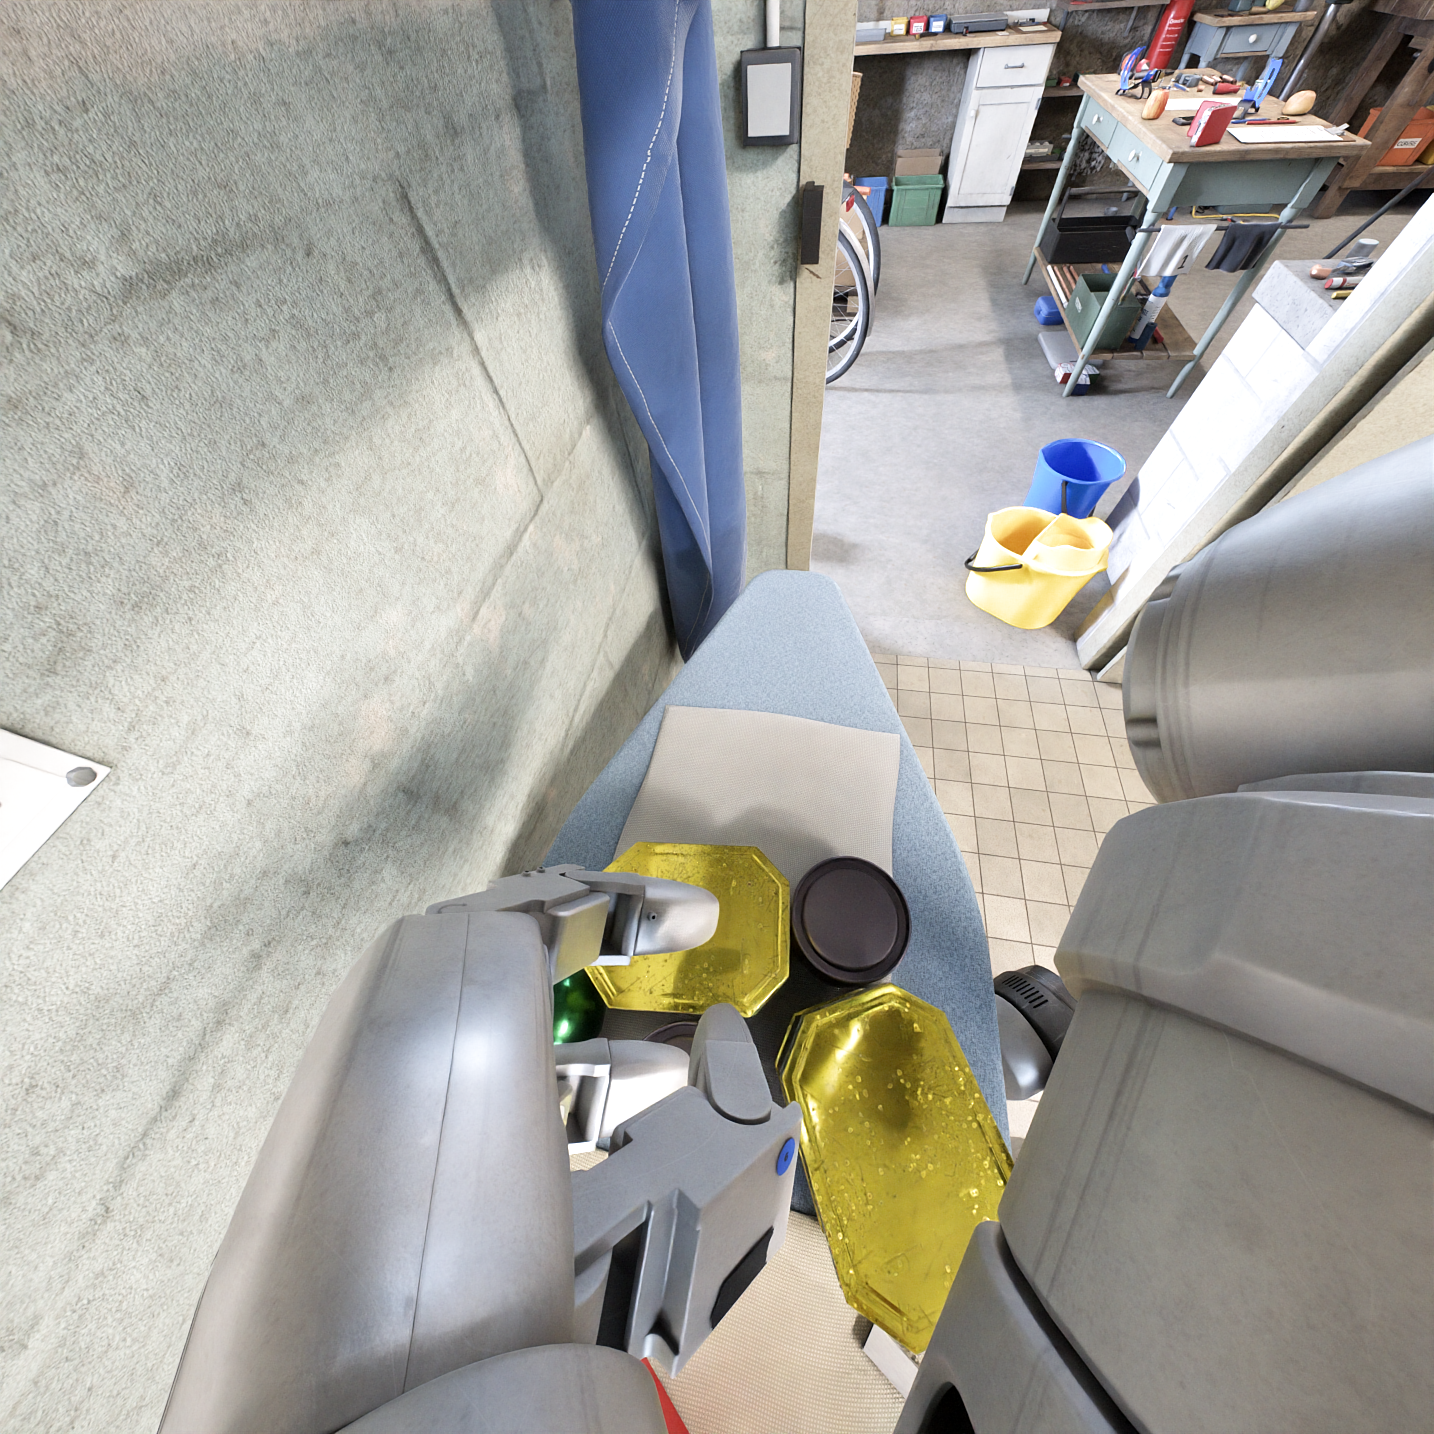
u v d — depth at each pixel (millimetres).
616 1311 82
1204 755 76
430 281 301
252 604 222
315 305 237
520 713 444
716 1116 101
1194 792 81
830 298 827
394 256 276
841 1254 205
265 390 220
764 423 1025
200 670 206
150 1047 203
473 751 384
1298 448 918
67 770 169
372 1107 62
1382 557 62
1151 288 2552
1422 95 2939
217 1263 55
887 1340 242
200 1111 223
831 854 377
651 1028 321
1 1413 171
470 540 355
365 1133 60
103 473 174
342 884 282
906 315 2953
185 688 202
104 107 167
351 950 292
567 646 519
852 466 2152
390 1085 65
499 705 412
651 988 263
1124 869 56
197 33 188
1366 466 74
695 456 538
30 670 161
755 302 852
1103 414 2271
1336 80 3329
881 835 382
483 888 414
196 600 202
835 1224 210
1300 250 3160
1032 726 1417
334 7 234
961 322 2864
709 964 268
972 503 1974
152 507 187
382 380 274
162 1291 215
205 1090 224
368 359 265
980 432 2244
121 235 173
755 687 468
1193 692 76
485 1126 65
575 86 432
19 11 148
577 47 308
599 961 151
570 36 418
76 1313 189
